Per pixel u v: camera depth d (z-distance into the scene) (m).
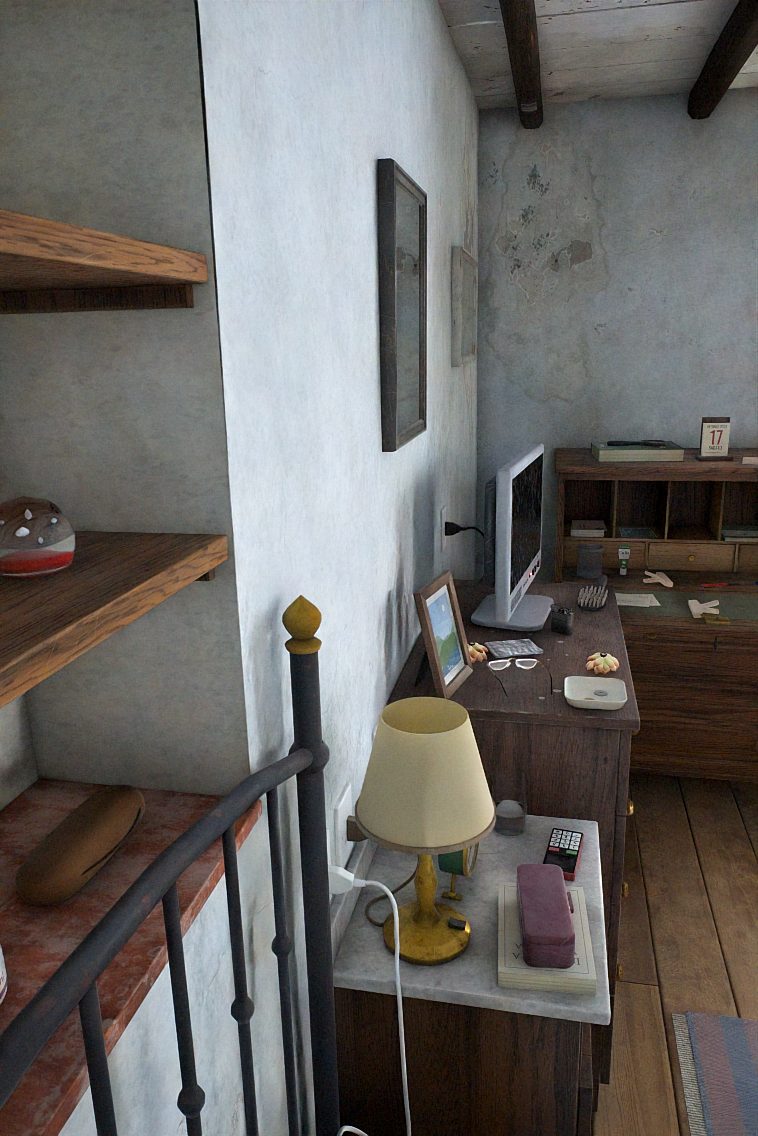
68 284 0.706
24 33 0.714
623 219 2.758
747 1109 1.695
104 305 0.747
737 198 2.673
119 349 0.772
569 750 1.505
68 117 0.726
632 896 2.354
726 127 2.628
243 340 0.802
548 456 3.016
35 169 0.744
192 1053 0.649
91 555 0.727
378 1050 1.169
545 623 1.948
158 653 0.851
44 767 0.921
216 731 0.861
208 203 0.720
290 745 0.995
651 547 2.808
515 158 2.779
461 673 1.616
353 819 1.242
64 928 0.683
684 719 2.718
